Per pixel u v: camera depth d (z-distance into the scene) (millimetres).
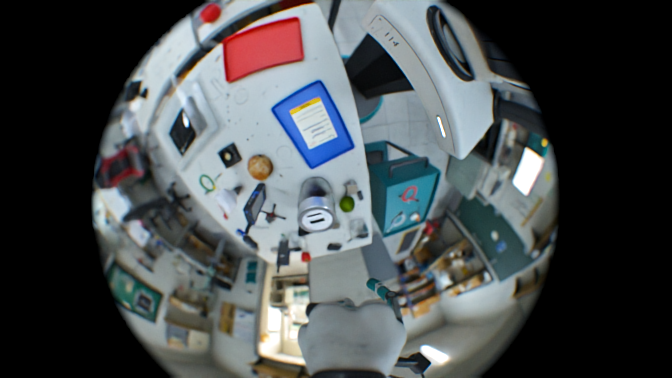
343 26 350
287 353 2182
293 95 279
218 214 552
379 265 1756
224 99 236
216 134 306
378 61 265
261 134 348
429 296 2518
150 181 813
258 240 724
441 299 2079
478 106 72
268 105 290
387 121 994
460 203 1582
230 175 423
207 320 1098
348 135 379
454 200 1746
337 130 368
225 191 374
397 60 95
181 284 1022
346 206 502
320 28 130
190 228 1717
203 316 1012
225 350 732
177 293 837
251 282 1946
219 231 1834
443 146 184
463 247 1381
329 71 240
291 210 579
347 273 1718
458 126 110
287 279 3363
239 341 958
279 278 3299
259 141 362
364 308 70
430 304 2116
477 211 1155
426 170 522
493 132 360
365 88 557
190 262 1287
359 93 648
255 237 702
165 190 1061
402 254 3266
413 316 2130
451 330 1010
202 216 1554
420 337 1629
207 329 946
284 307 2658
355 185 486
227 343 869
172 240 1191
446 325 1406
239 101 258
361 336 51
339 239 775
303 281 3218
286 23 101
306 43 168
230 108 264
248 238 669
